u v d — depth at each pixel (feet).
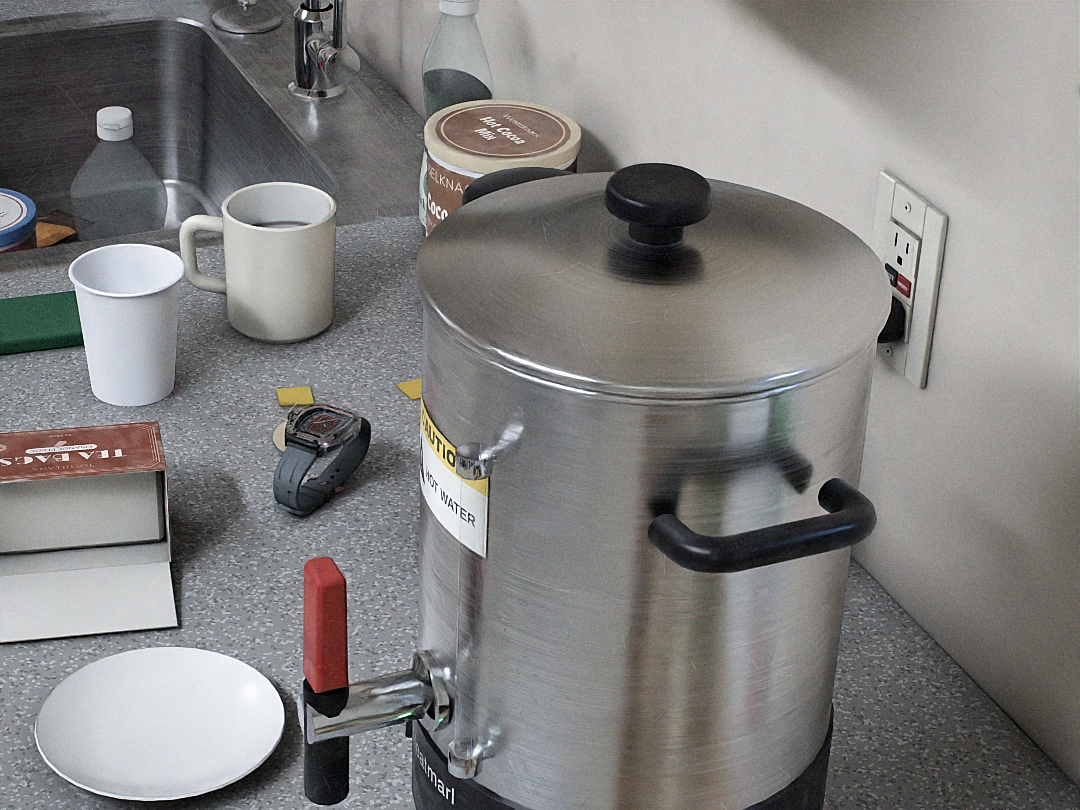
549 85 6.101
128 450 4.857
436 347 3.317
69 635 4.664
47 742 4.313
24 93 7.536
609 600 3.286
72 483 4.829
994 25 4.225
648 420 3.137
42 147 7.635
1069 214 4.115
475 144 5.621
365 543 5.011
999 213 4.313
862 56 4.658
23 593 4.753
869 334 3.246
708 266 3.285
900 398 4.751
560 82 6.034
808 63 4.858
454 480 3.354
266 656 4.649
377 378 5.628
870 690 4.628
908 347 4.656
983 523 4.545
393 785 4.321
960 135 4.387
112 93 7.657
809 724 3.563
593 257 3.296
